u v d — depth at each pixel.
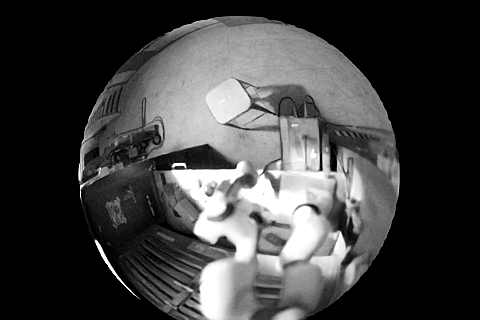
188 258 0.764
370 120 0.986
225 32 1.243
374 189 0.307
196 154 1.705
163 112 2.068
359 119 1.081
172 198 1.083
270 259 0.707
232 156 1.828
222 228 0.431
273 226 0.798
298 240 0.375
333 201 0.662
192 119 1.895
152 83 2.019
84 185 0.392
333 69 0.984
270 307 0.152
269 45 1.180
